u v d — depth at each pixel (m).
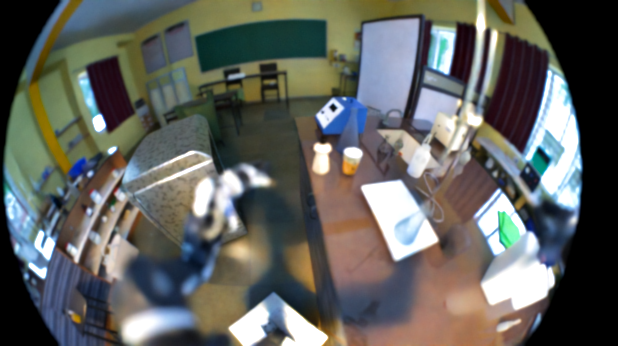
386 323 0.255
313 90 4.556
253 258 1.254
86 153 1.779
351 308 0.307
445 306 0.228
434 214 0.480
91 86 1.352
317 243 0.803
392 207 0.500
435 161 0.765
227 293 1.011
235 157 2.351
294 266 1.197
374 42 1.673
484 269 0.244
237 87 4.245
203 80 3.898
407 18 0.904
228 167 2.183
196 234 0.272
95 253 0.711
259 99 4.568
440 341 0.150
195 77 3.777
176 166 0.741
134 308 0.076
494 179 1.089
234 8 2.612
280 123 3.137
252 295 1.014
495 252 0.261
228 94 2.538
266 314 0.591
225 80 3.143
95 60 1.185
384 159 0.746
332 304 0.498
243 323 0.547
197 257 0.290
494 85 0.963
